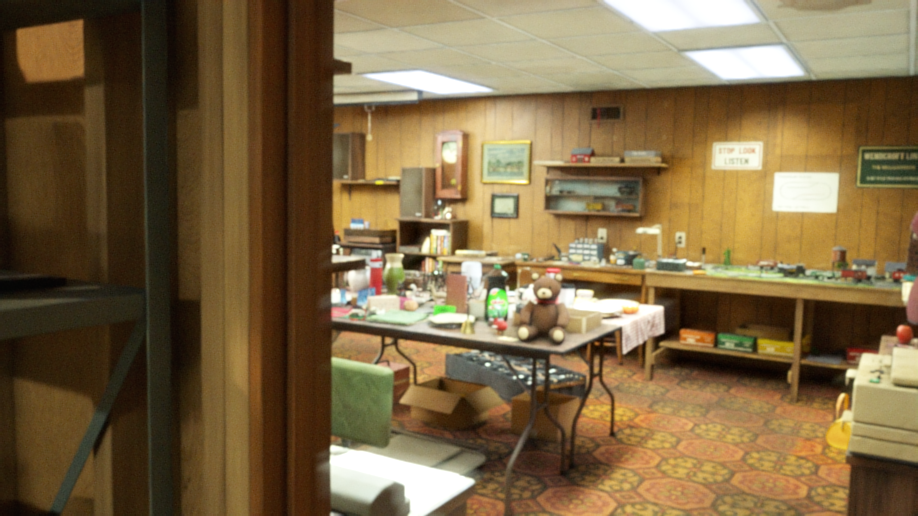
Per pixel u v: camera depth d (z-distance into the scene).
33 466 1.249
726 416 4.652
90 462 1.169
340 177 7.573
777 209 5.769
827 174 5.580
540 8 3.601
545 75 5.668
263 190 0.805
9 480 1.266
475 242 7.117
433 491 1.519
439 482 1.566
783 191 5.739
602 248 6.448
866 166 5.449
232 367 0.843
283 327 0.845
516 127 6.821
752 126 5.818
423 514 1.421
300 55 0.824
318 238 0.886
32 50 1.170
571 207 6.596
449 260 6.535
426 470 1.632
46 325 0.749
